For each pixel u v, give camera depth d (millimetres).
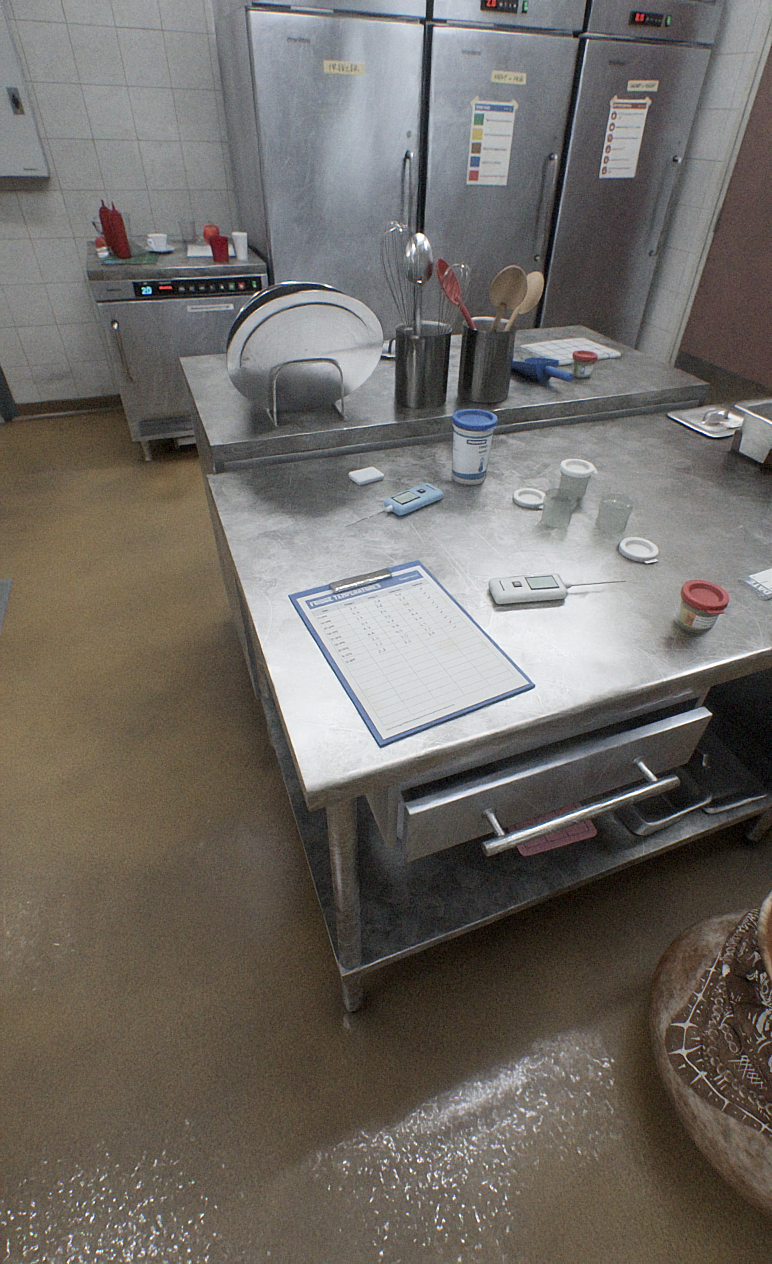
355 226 2763
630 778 902
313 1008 1249
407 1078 1163
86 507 2773
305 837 1282
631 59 2760
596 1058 1196
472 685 786
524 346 1771
